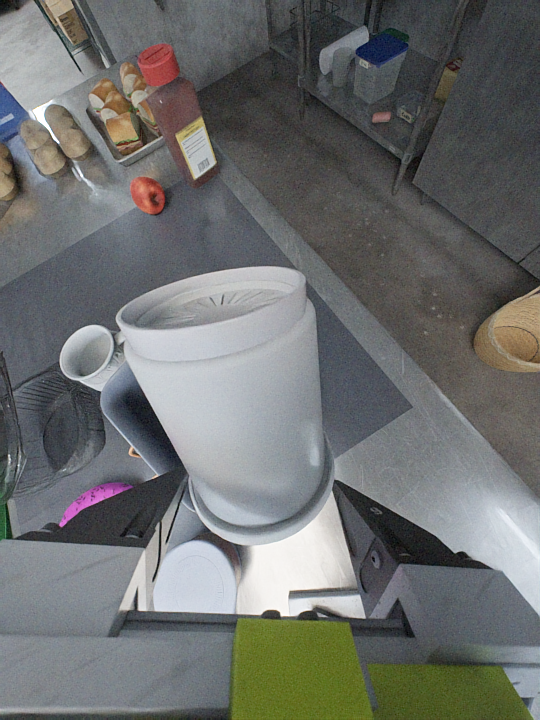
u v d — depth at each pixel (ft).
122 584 0.219
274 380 0.258
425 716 0.195
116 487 1.192
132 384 1.043
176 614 0.243
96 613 0.198
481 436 1.139
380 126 4.741
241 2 6.530
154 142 2.063
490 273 4.374
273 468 0.328
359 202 5.287
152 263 1.751
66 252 1.920
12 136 2.572
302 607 1.014
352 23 6.152
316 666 0.167
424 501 1.089
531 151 3.024
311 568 1.077
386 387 1.256
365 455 1.179
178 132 1.553
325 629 0.187
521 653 0.231
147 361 0.247
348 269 4.831
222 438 0.281
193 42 6.650
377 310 4.482
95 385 1.133
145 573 0.264
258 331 0.234
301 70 5.474
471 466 1.102
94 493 1.137
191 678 0.174
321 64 5.395
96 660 0.174
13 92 9.318
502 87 2.939
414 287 4.510
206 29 6.586
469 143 3.514
